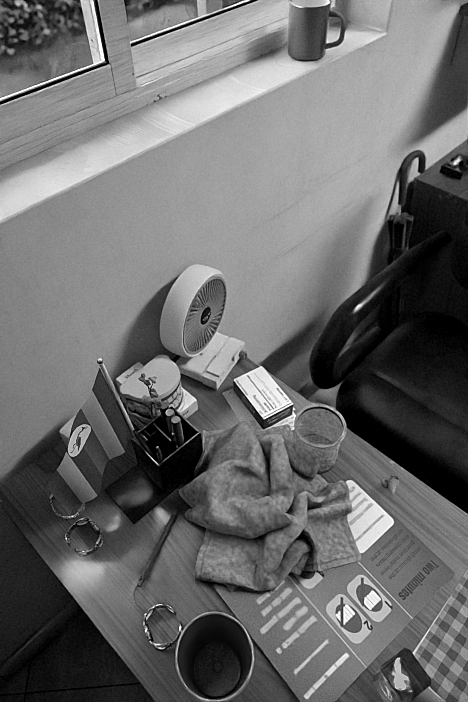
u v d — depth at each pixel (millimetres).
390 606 836
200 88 993
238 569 858
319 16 1005
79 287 894
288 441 952
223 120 937
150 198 907
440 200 1637
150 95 944
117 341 1039
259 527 857
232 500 908
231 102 952
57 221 794
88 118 878
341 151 1281
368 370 1429
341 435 928
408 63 1295
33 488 982
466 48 1481
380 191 1555
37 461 1019
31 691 1409
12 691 1410
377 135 1369
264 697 760
